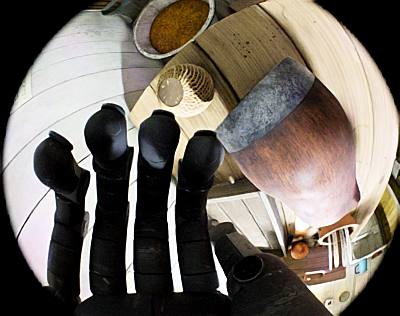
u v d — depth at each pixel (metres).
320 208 0.072
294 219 0.259
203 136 0.064
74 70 0.123
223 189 0.252
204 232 0.088
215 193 0.257
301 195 0.069
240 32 0.087
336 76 0.062
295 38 0.060
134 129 0.283
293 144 0.055
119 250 0.055
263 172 0.079
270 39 0.079
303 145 0.052
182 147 0.258
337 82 0.066
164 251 0.071
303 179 0.060
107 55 0.208
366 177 0.096
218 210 0.341
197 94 0.118
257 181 0.093
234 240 0.079
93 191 0.174
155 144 0.054
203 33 0.101
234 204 0.295
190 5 0.138
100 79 0.202
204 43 0.114
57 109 0.110
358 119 0.071
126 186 0.073
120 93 0.258
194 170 0.067
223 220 0.370
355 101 0.060
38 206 0.062
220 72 0.148
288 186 0.070
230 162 0.235
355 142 0.092
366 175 0.095
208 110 0.186
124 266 0.052
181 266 0.067
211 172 0.069
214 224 0.125
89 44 0.130
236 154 0.094
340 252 0.185
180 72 0.104
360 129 0.075
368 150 0.076
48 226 0.070
